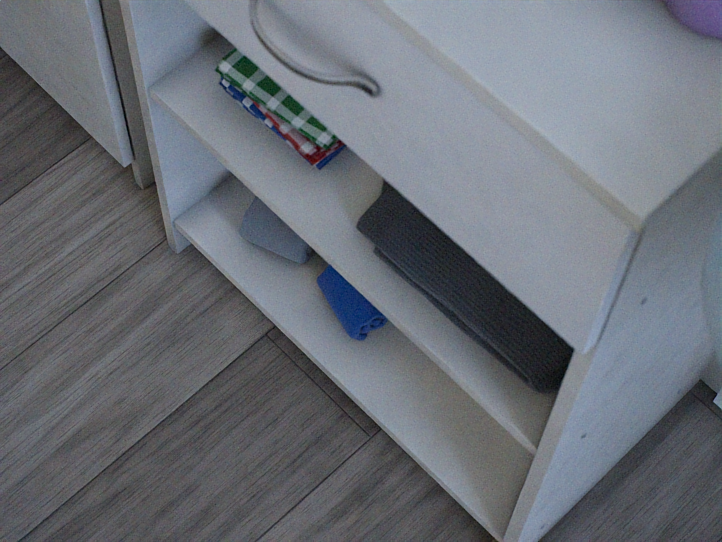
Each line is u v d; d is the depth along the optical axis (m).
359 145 1.139
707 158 0.899
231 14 1.164
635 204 0.882
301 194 1.458
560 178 0.928
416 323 1.393
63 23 1.625
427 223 1.407
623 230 0.909
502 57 0.932
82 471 1.708
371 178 1.469
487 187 1.016
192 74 1.526
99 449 1.722
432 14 0.948
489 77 0.925
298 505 1.694
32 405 1.746
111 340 1.790
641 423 1.632
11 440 1.724
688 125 0.911
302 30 1.081
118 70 1.653
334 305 1.682
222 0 1.160
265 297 1.726
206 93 1.515
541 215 0.981
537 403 1.356
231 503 1.693
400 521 1.687
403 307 1.400
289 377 1.771
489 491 1.616
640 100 0.919
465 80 0.936
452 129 0.999
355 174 1.471
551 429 1.264
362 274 1.417
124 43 1.624
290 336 1.710
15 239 1.855
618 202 0.887
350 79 1.046
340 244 1.432
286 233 1.708
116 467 1.711
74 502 1.690
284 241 1.711
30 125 1.938
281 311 1.718
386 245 1.396
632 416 1.527
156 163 1.659
